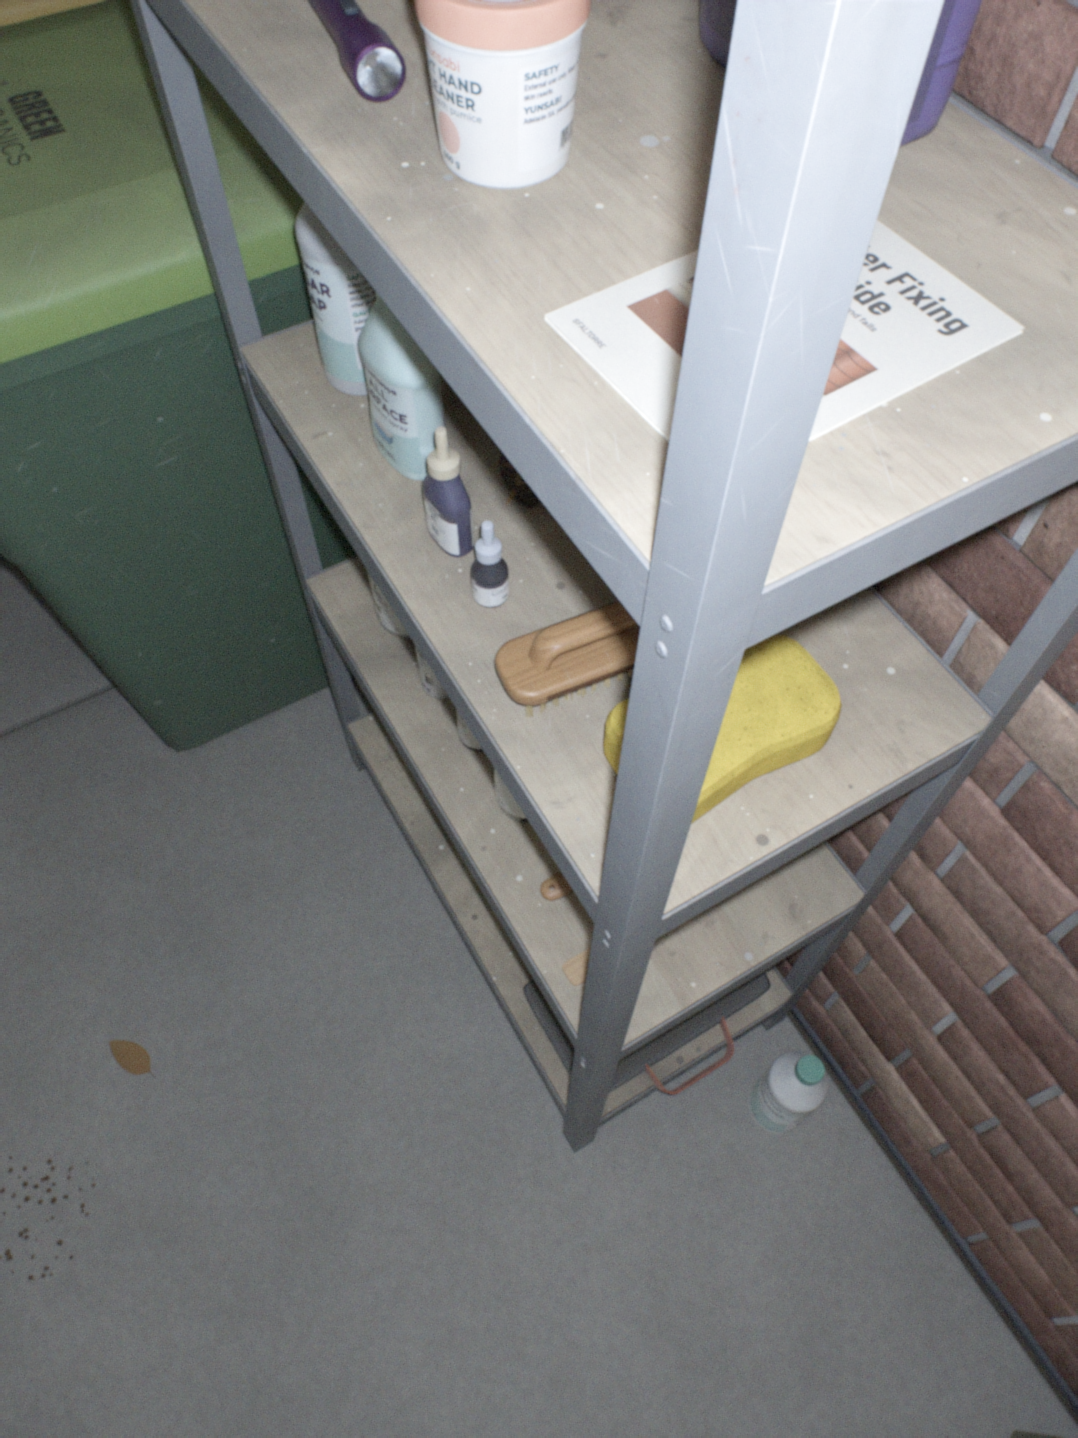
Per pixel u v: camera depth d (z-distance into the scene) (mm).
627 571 491
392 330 922
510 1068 1656
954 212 616
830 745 894
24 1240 1523
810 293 316
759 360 328
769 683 856
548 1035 1526
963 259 593
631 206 617
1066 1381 1399
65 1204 1548
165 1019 1693
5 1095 1629
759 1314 1481
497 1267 1509
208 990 1718
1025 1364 1451
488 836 1292
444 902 1688
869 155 284
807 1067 1419
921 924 1217
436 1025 1691
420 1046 1673
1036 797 937
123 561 1444
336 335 1053
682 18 735
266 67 696
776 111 273
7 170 1142
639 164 640
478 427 1095
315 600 1482
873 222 306
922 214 615
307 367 1142
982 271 587
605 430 518
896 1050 1417
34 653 2071
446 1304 1484
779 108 272
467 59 559
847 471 505
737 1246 1526
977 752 930
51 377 1156
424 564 996
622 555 488
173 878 1822
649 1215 1546
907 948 1268
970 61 679
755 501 393
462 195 621
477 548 915
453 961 1747
